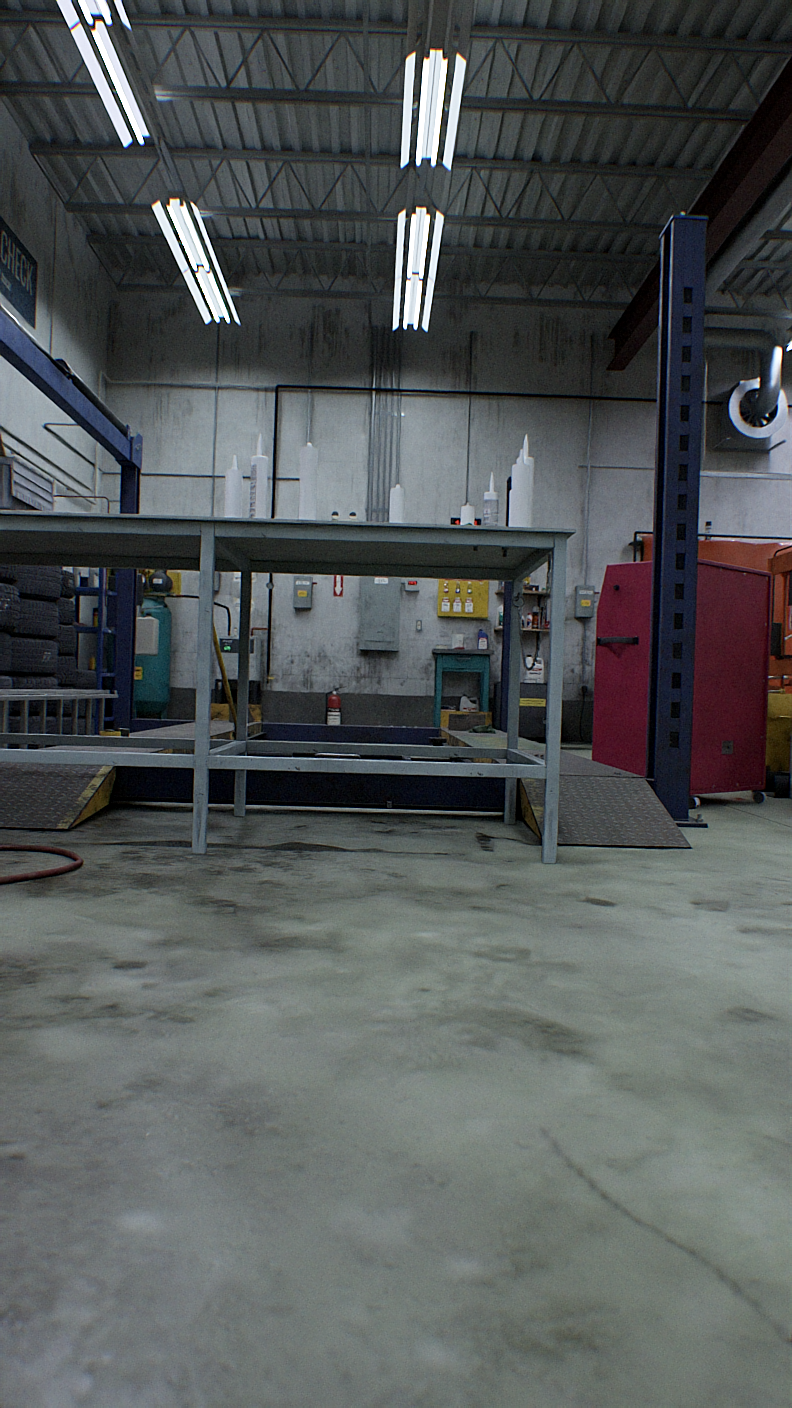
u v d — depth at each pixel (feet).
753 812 14.140
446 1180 3.170
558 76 22.909
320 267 33.979
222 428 34.588
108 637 32.560
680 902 7.680
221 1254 2.707
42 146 26.222
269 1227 2.855
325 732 27.807
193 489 34.601
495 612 34.831
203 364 34.546
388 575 11.971
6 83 20.881
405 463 34.708
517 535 9.244
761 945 6.381
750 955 6.121
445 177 27.463
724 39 21.117
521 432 34.759
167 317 34.503
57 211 28.551
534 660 10.462
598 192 28.236
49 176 27.950
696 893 8.058
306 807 13.120
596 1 20.131
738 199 22.494
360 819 12.072
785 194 22.346
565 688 34.907
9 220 25.138
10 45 22.070
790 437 34.916
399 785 12.419
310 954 5.851
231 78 21.094
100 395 33.156
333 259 33.308
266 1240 2.786
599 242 31.205
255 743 11.963
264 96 21.045
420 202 24.419
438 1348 2.340
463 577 11.986
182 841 9.929
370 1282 2.600
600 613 15.402
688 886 8.353
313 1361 2.279
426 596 34.784
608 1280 2.638
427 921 6.793
